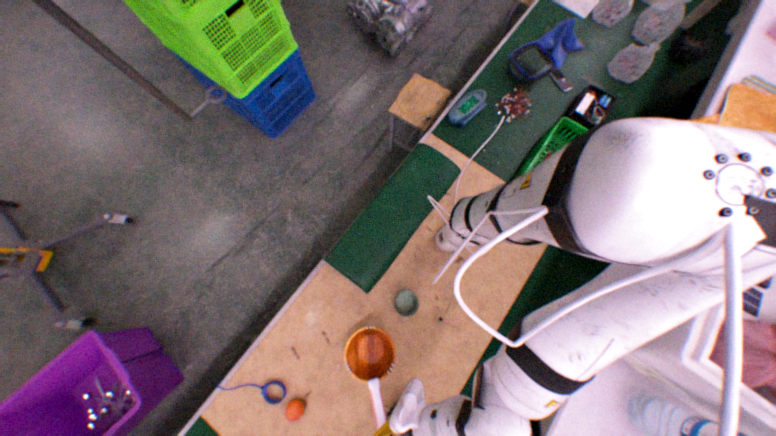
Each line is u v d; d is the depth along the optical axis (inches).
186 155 68.38
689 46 41.39
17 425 44.71
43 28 79.03
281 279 60.31
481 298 31.62
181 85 74.18
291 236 63.01
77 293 58.93
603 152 5.34
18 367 54.87
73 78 74.35
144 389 46.27
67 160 67.58
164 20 40.58
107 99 72.64
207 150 68.84
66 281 59.60
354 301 31.34
